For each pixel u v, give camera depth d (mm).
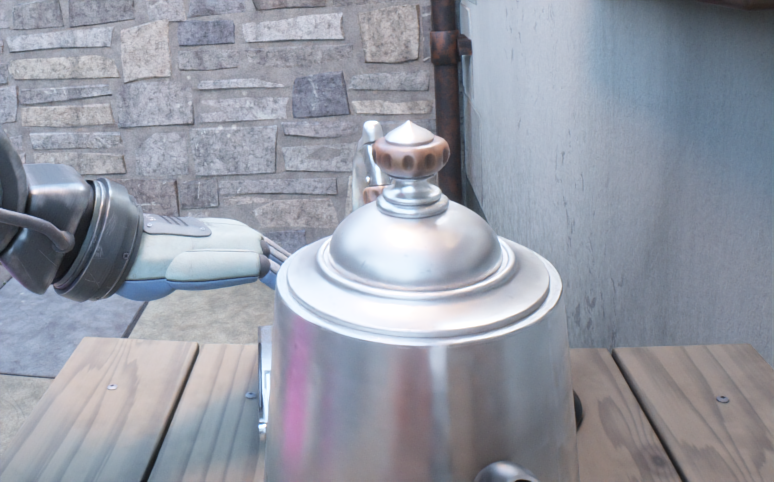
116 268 383
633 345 828
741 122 562
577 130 1053
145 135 2587
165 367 512
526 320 226
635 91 807
